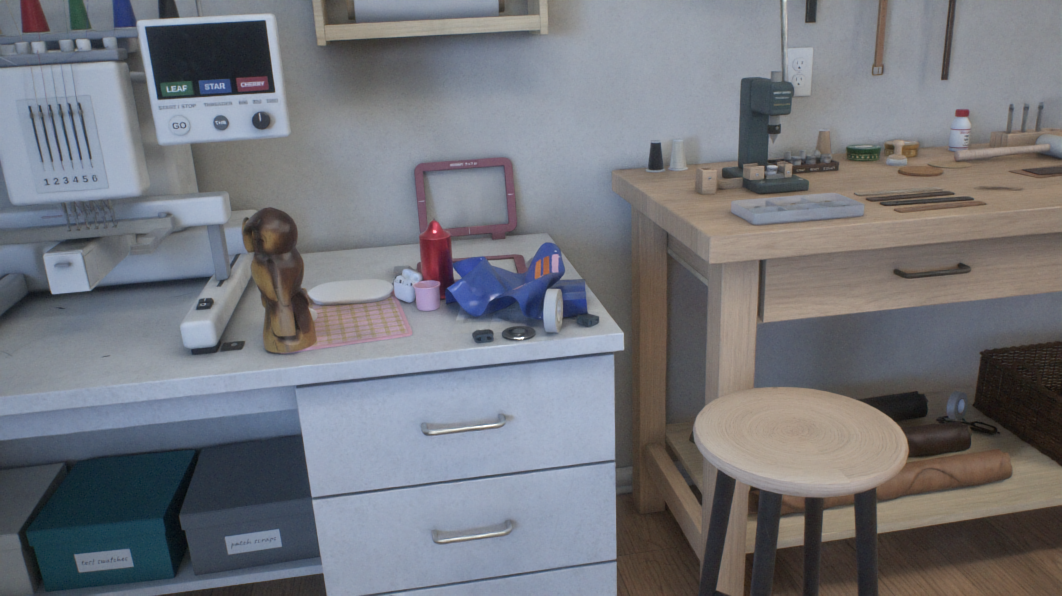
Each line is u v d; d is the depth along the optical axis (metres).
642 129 2.022
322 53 1.847
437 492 1.446
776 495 1.222
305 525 1.769
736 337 1.516
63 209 1.417
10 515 1.723
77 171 1.362
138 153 1.395
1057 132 2.006
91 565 1.712
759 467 1.199
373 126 1.915
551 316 1.362
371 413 1.379
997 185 1.678
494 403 1.410
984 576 1.914
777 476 1.174
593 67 1.956
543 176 2.018
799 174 1.863
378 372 1.337
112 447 1.967
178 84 1.357
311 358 1.340
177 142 1.390
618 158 2.035
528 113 1.964
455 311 1.522
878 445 1.244
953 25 2.023
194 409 1.368
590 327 1.417
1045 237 1.561
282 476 1.831
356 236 1.988
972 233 1.485
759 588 1.261
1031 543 2.020
